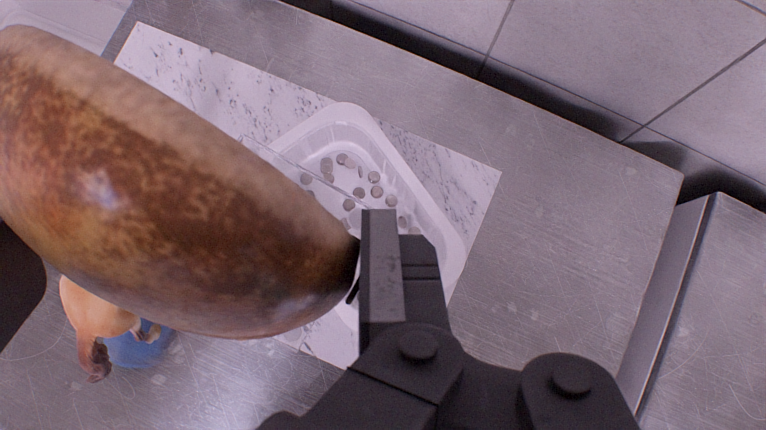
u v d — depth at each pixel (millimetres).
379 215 105
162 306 85
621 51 517
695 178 691
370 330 79
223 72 566
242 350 523
